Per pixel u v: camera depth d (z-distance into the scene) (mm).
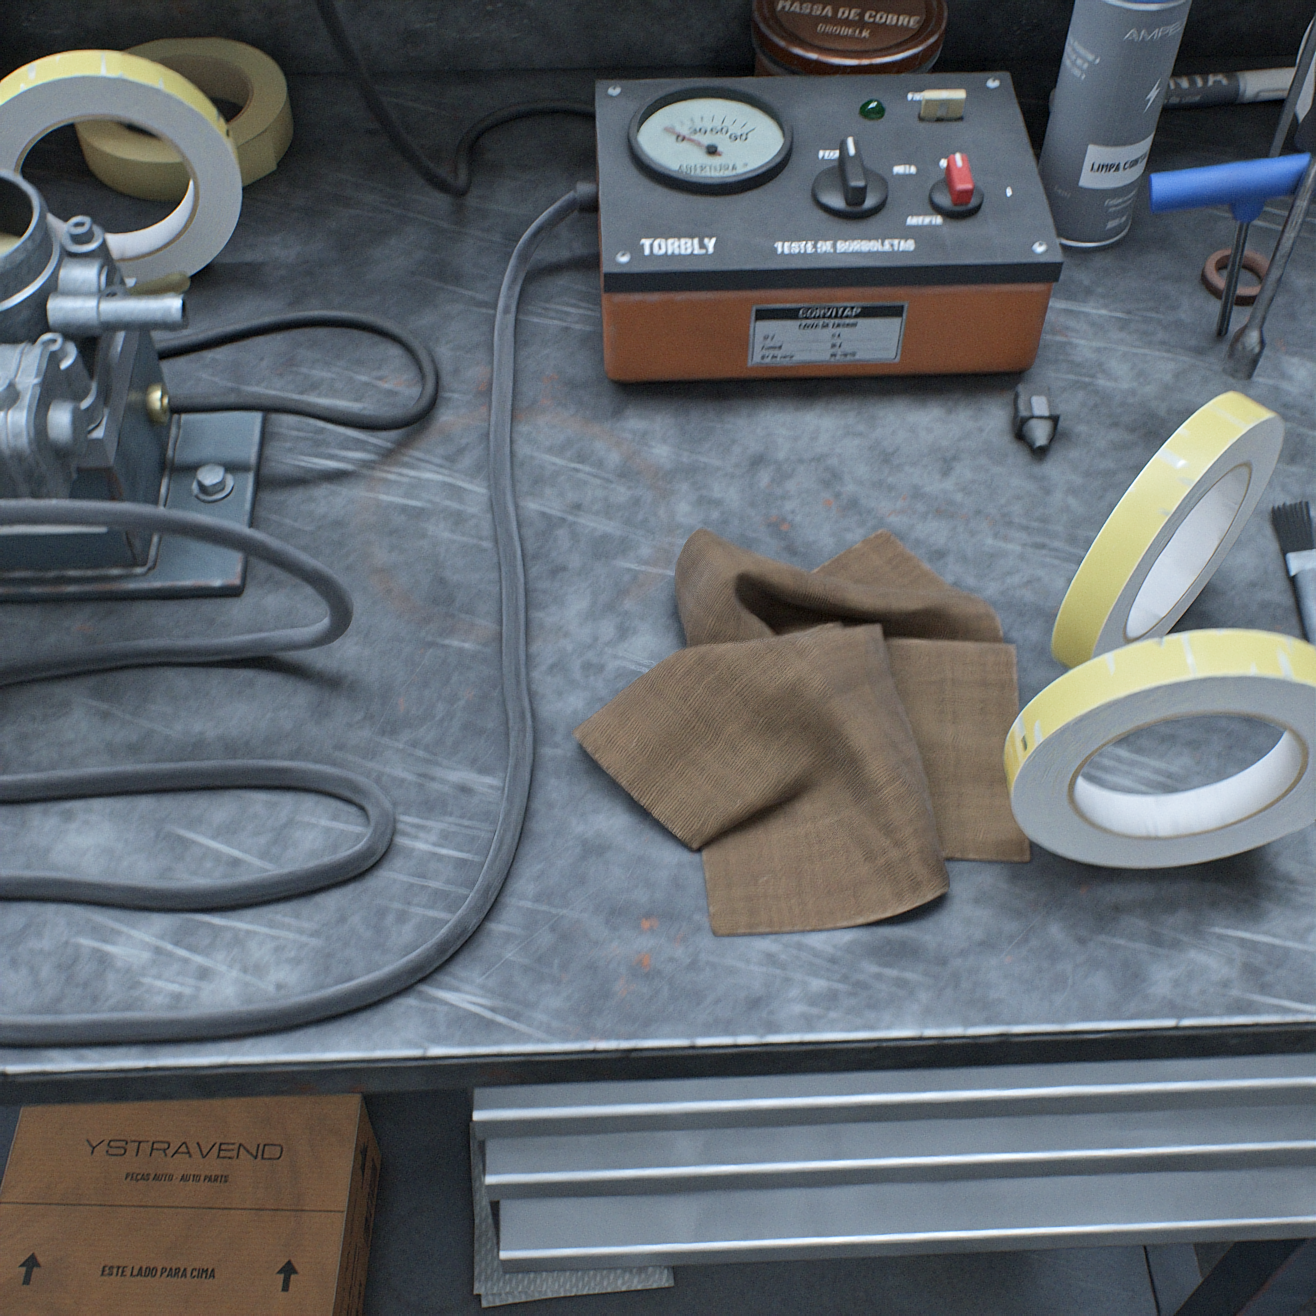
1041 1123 790
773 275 740
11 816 649
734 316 758
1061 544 738
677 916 626
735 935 621
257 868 636
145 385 719
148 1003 603
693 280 740
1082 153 816
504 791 652
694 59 946
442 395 790
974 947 619
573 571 726
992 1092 722
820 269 739
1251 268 847
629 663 696
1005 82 821
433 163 896
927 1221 865
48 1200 1173
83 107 749
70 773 651
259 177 886
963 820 650
